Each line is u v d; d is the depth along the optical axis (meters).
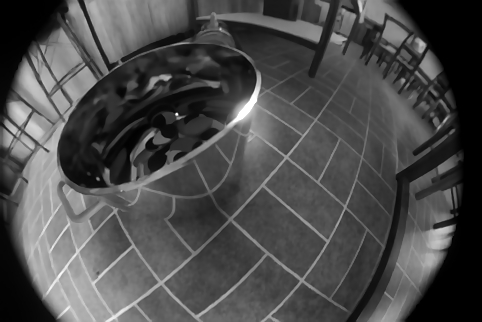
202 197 0.231
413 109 0.860
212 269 0.299
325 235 0.329
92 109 0.239
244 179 0.412
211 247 0.325
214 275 0.291
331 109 0.581
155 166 0.376
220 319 0.230
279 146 0.468
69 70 0.516
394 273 0.212
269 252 0.318
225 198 0.368
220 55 0.284
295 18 0.988
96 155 0.255
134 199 0.138
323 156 0.451
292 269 0.293
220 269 0.299
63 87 0.551
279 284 0.276
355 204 0.366
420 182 0.380
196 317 0.230
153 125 0.459
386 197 0.366
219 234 0.341
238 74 0.281
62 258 0.234
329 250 0.307
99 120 0.270
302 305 0.238
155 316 0.217
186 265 0.301
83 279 0.223
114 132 0.334
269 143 0.473
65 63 0.448
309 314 0.220
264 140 0.479
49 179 0.387
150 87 0.369
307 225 0.347
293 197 0.386
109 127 0.311
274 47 0.975
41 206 0.311
